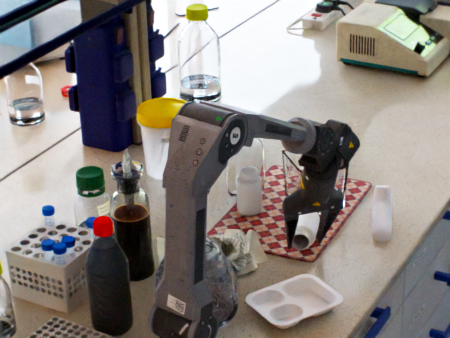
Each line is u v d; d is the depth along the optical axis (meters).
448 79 2.683
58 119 2.530
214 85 2.560
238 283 1.886
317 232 1.960
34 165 2.318
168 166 1.463
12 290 1.860
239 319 1.788
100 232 1.678
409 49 2.674
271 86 2.668
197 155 1.443
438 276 2.293
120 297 1.719
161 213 2.116
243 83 2.690
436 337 2.360
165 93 2.437
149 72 2.369
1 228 2.078
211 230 2.045
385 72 2.732
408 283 2.136
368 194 2.160
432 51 2.709
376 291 1.849
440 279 2.294
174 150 1.464
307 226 1.956
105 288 1.702
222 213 2.109
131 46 2.290
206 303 1.513
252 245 1.984
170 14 3.180
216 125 1.444
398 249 1.969
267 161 2.303
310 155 1.696
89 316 1.806
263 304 1.824
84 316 1.806
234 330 1.761
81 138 2.433
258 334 1.749
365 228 2.041
